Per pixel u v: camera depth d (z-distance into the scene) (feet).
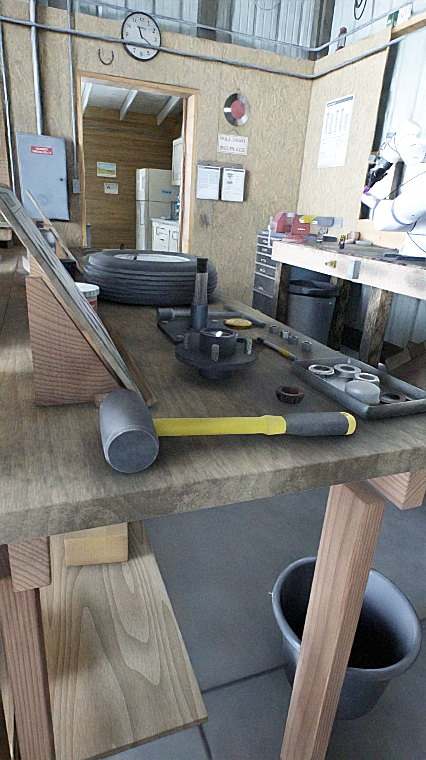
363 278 8.472
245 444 1.767
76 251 7.827
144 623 3.399
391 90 11.416
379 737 3.420
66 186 12.209
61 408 1.964
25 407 1.950
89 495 1.399
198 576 4.796
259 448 1.744
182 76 12.506
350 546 2.283
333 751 3.311
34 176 11.845
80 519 1.401
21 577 1.517
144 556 4.044
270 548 5.265
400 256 7.980
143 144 24.617
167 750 3.248
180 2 12.303
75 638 3.247
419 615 4.504
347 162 12.509
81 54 11.533
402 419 2.084
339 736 3.409
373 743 3.378
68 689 2.907
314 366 2.538
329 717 2.726
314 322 11.855
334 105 12.843
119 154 24.385
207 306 3.148
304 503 6.125
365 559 2.286
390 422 2.045
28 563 1.507
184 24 12.467
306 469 1.662
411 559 5.242
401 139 7.562
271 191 14.568
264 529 5.572
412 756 3.313
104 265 3.940
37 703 1.861
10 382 2.198
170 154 25.274
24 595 1.648
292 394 2.157
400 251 8.255
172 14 12.294
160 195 22.947
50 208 12.242
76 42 11.408
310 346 3.034
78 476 1.491
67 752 2.577
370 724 3.504
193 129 13.092
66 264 4.370
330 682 2.588
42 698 1.860
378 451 1.782
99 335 1.844
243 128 13.566
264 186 14.428
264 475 1.600
